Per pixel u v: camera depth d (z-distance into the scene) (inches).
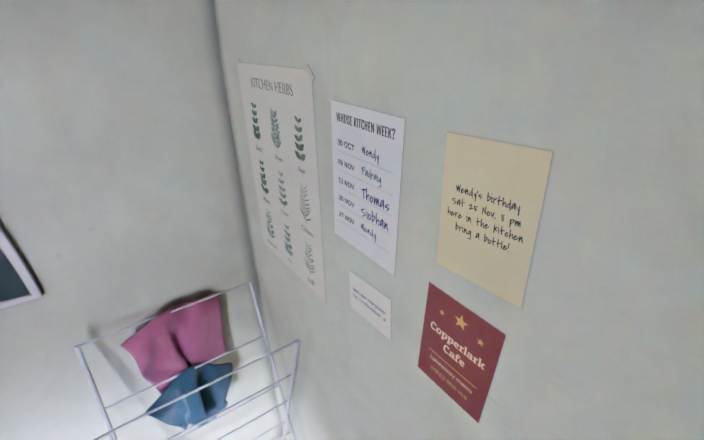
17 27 33.94
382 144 24.09
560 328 17.36
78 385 48.51
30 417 46.94
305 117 31.42
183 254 50.85
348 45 24.13
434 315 24.78
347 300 34.99
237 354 63.39
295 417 64.93
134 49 38.67
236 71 41.33
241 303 59.88
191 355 52.97
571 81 13.90
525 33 14.77
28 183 37.63
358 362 36.90
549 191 15.93
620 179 13.49
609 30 12.43
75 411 49.69
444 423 27.55
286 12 29.19
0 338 41.76
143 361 48.89
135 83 39.93
